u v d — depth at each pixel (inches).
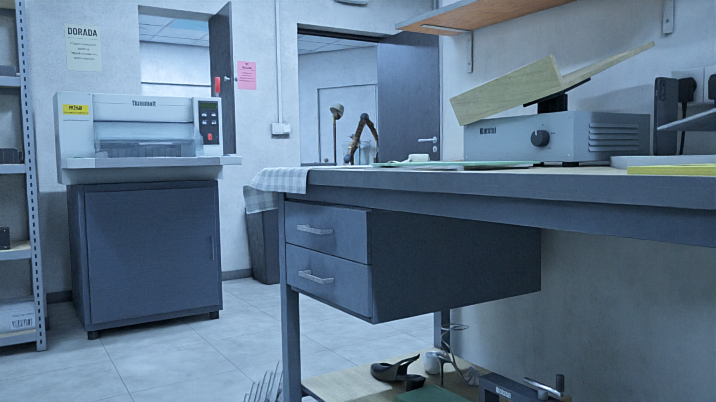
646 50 56.82
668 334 56.53
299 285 65.16
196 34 303.23
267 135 174.14
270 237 160.58
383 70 198.48
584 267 64.39
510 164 44.31
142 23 277.12
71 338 116.01
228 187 168.55
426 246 56.10
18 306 109.03
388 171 46.70
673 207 28.38
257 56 170.99
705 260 53.13
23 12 103.49
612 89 60.22
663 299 56.77
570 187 31.72
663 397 57.34
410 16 199.97
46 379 94.19
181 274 122.38
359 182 50.63
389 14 195.25
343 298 56.64
